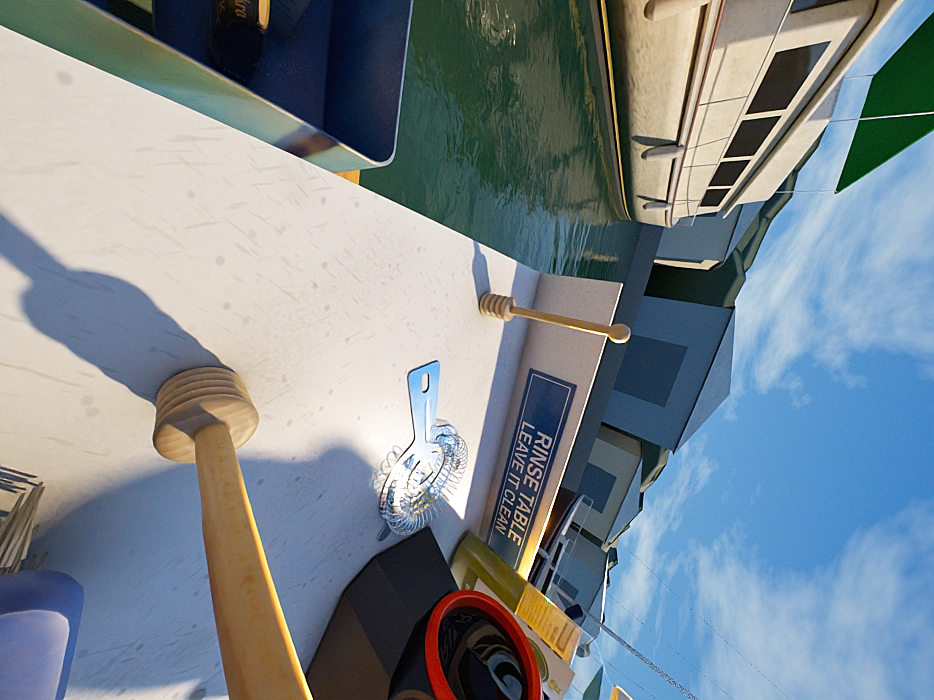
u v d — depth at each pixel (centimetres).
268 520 9.8
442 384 17.5
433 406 17.2
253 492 9.0
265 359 8.3
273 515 9.9
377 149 40.3
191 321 6.6
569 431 26.2
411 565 17.3
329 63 47.6
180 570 7.6
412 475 17.4
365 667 12.7
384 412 13.6
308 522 11.4
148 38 17.9
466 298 17.1
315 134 30.3
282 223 7.7
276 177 7.2
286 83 43.7
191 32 33.1
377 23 38.0
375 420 13.3
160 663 7.6
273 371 8.6
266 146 6.8
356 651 13.2
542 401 27.8
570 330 25.5
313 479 11.1
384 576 15.5
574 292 24.9
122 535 6.3
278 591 11.0
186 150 5.6
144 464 6.4
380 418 13.5
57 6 15.5
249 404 6.4
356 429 12.4
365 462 13.5
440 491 20.0
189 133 5.6
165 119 5.2
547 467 28.0
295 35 42.5
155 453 6.6
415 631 14.0
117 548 6.3
